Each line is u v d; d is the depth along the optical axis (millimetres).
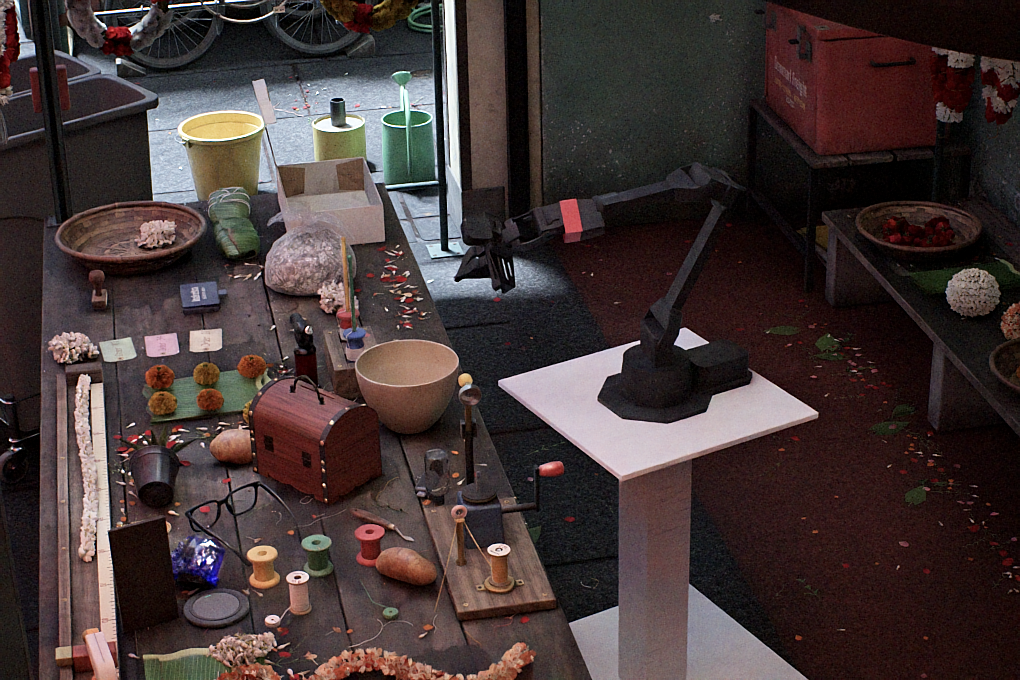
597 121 5962
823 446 4844
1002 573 4306
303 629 2911
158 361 3725
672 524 3749
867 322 5472
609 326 5484
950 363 4808
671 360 3596
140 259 4032
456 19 5727
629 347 3858
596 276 5790
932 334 4801
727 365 3679
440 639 2881
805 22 5430
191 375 3669
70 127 4510
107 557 3075
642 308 5585
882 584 4282
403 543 3123
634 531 3766
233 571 3057
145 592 2893
